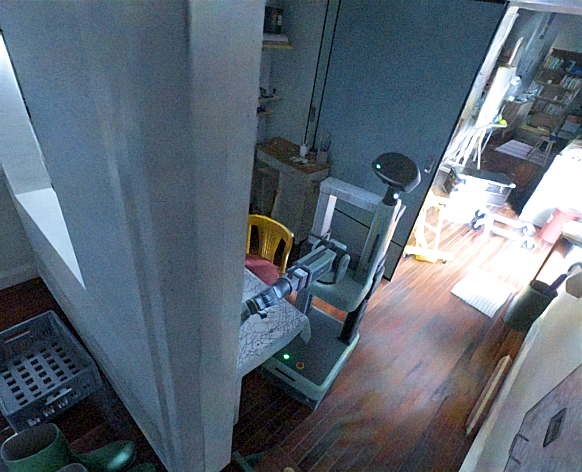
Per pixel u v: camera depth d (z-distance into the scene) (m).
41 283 1.861
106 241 0.767
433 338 2.692
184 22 0.383
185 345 0.702
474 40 2.060
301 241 3.492
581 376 0.857
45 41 0.575
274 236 2.292
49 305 1.753
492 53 5.360
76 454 1.101
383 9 2.349
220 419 1.027
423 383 2.345
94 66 0.407
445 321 2.865
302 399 2.019
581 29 8.181
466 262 3.628
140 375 1.058
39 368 1.482
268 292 1.340
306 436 1.947
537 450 0.806
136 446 1.277
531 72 8.515
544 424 0.871
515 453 0.926
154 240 0.513
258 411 2.023
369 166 2.871
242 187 0.586
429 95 2.344
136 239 0.548
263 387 2.151
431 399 2.255
